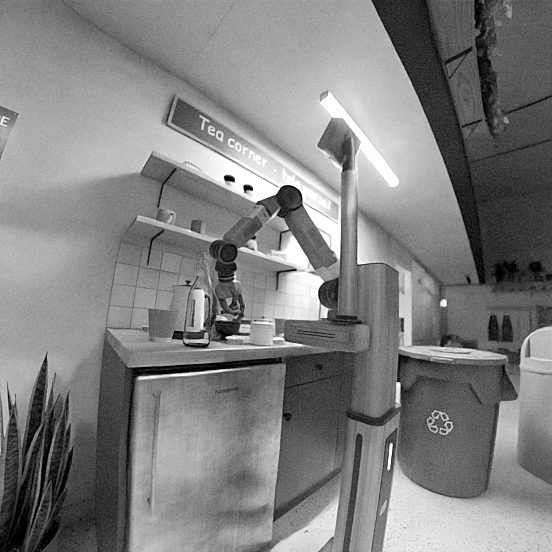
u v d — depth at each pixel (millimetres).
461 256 4151
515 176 5255
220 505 659
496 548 780
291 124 1588
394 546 809
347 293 623
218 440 678
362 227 2833
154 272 1120
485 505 996
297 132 1662
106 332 921
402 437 1425
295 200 785
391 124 1478
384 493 591
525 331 5500
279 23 925
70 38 846
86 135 915
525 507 971
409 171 1962
